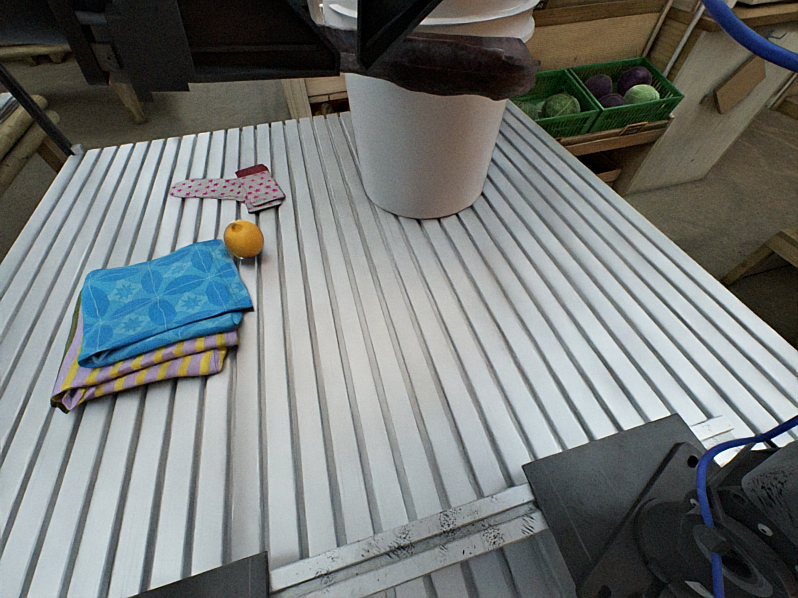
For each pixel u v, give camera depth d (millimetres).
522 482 357
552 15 1292
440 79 223
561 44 1387
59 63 3667
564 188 675
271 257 575
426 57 216
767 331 462
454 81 222
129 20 112
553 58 1424
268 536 343
